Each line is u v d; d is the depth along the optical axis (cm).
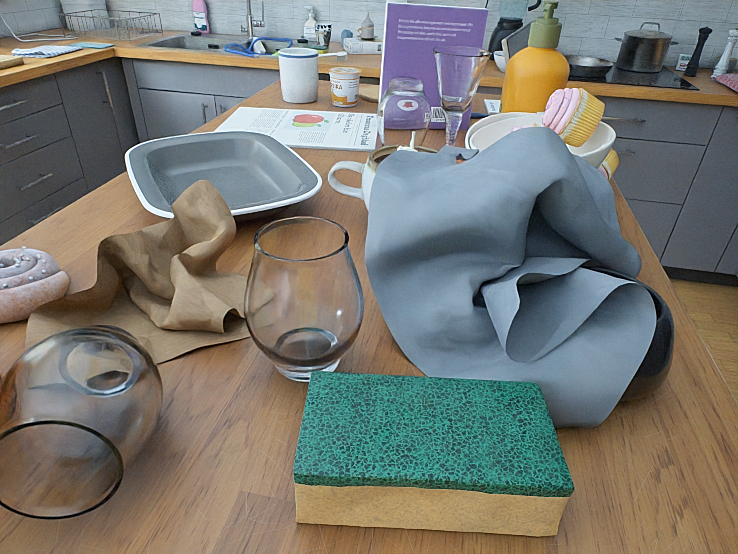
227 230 46.7
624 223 63.3
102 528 28.2
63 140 217.7
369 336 43.0
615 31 244.0
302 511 28.0
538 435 28.9
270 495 30.3
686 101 200.2
